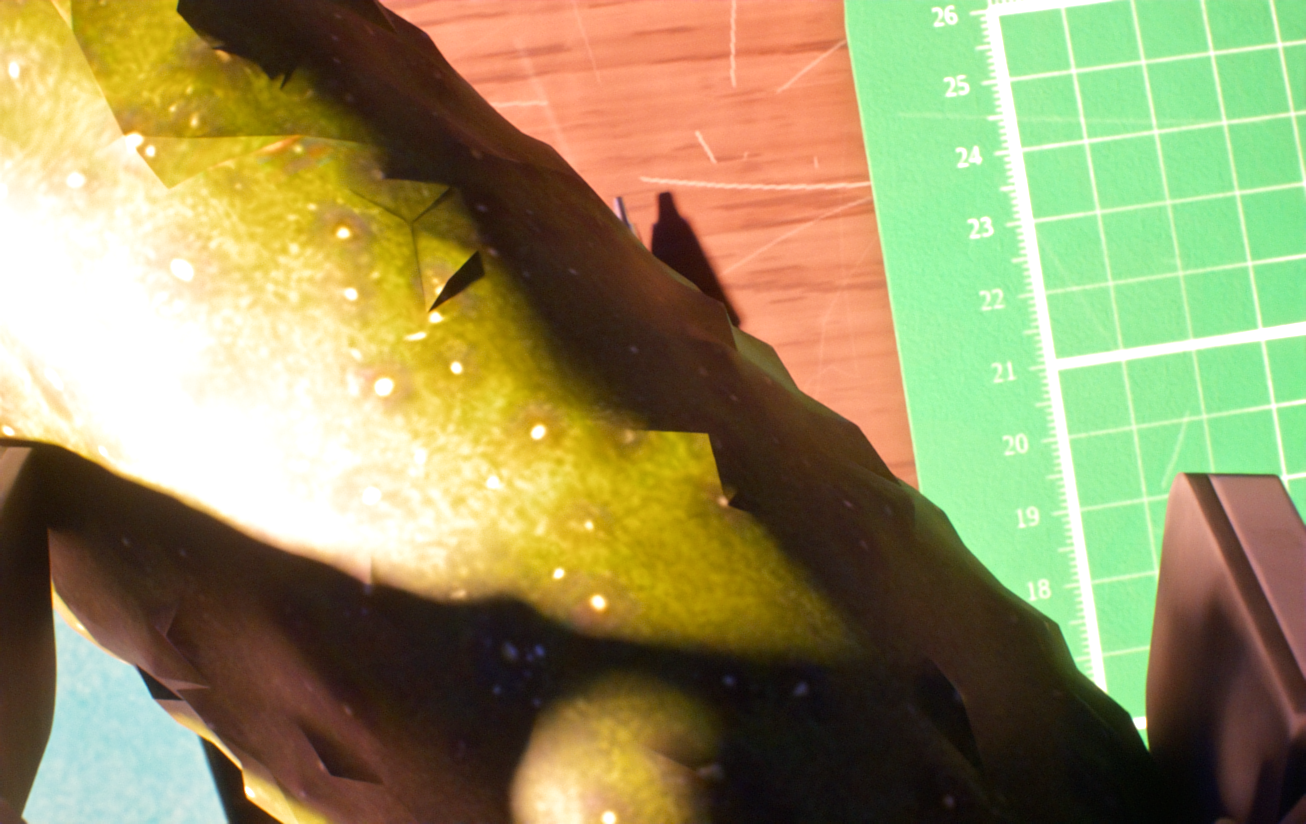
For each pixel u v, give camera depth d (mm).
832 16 380
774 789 166
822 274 376
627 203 377
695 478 173
